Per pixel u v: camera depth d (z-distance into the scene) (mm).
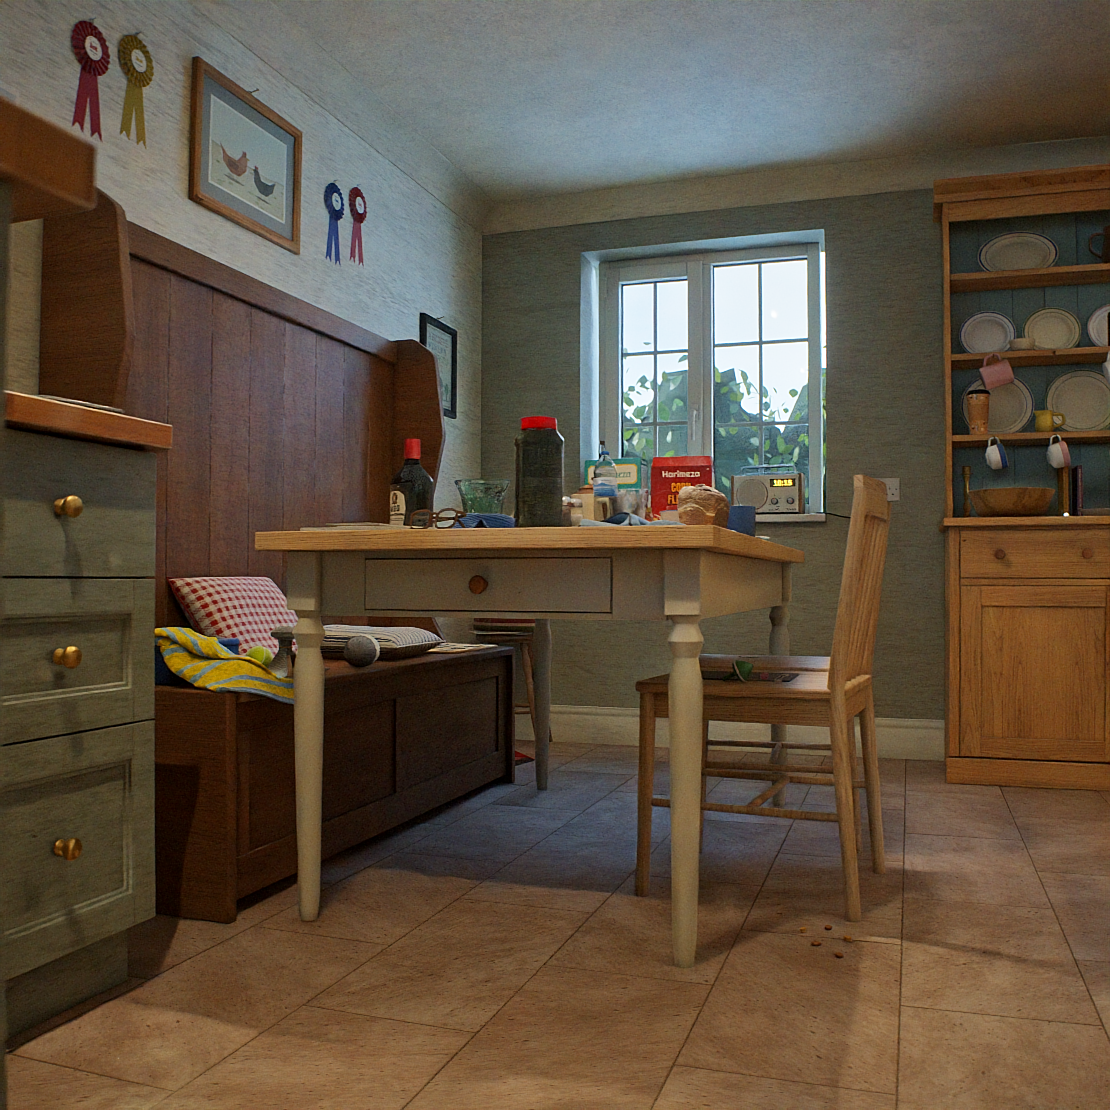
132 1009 1583
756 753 4043
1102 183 3509
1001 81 3251
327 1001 1631
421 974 1750
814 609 4035
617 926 2003
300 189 3111
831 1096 1323
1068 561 3317
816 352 4199
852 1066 1407
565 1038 1502
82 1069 1379
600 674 4307
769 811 2097
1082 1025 1523
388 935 1944
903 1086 1347
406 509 2294
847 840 2026
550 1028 1537
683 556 1777
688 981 1722
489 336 4489
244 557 2785
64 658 1469
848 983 1707
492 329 4485
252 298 2788
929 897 2175
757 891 2230
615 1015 1584
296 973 1747
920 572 3911
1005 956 1820
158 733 2050
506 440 4456
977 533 3407
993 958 1811
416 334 3907
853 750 2550
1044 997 1633
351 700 2485
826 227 4040
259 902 2136
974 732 3401
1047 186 3565
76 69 2278
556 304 4393
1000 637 3387
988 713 3395
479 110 3509
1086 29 2918
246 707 2089
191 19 2653
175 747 2036
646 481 3264
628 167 4002
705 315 4346
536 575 1881
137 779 1645
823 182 4023
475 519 2078
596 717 4292
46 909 1472
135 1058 1416
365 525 2007
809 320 4209
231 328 2729
